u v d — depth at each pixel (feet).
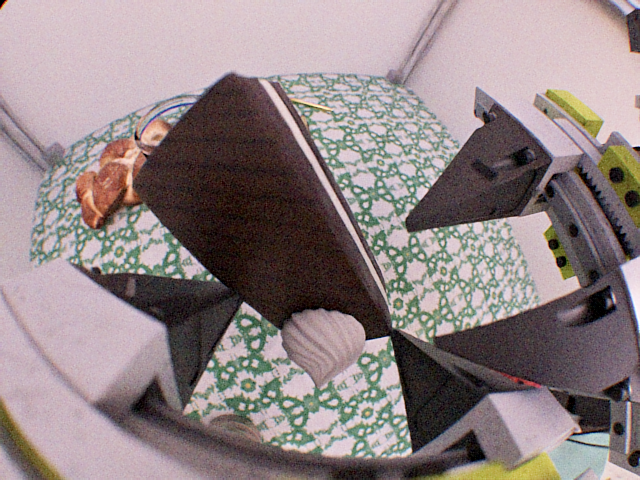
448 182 0.234
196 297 0.183
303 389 0.767
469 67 1.163
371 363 0.866
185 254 0.817
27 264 0.464
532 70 0.726
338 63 1.447
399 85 1.784
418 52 1.388
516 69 0.833
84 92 0.554
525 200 0.207
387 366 0.877
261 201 0.172
